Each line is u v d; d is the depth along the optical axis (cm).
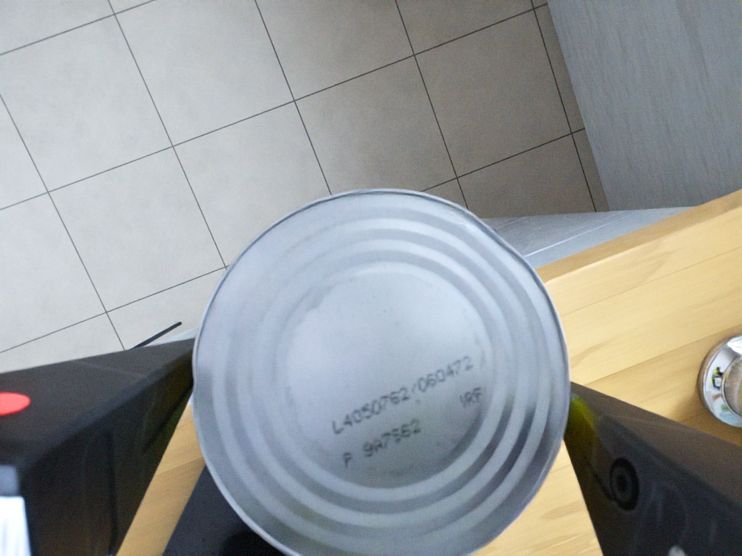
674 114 84.3
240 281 9.3
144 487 8.0
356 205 9.7
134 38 104.1
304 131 108.8
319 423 9.0
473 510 9.1
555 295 24.1
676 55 79.2
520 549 25.6
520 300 9.8
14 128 104.7
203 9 104.4
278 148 108.9
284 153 109.1
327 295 9.4
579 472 9.3
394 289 9.5
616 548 7.9
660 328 24.6
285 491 8.7
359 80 108.3
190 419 23.9
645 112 91.2
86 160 106.5
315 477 8.8
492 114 111.2
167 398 8.7
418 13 107.5
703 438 8.1
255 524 8.7
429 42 108.4
